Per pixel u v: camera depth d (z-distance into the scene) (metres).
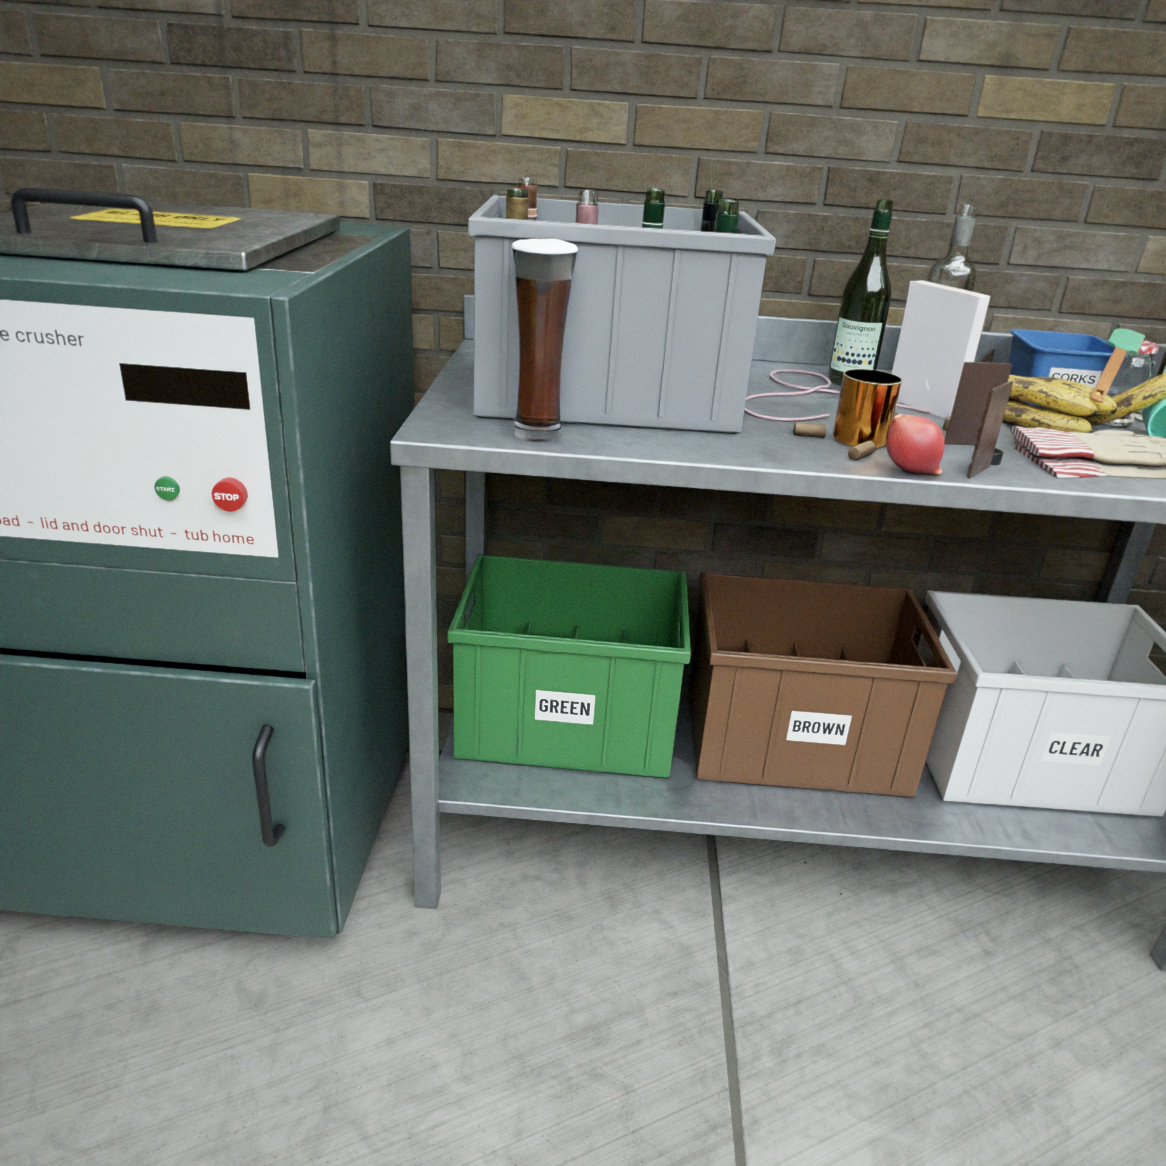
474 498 1.878
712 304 1.274
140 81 1.611
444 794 1.602
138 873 1.455
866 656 1.856
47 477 1.175
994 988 1.586
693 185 1.643
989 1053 1.475
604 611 1.841
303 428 1.146
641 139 1.610
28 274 1.085
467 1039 1.444
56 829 1.421
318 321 1.171
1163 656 2.021
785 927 1.676
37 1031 1.412
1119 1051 1.492
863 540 1.933
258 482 1.162
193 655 1.289
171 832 1.411
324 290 1.185
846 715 1.589
